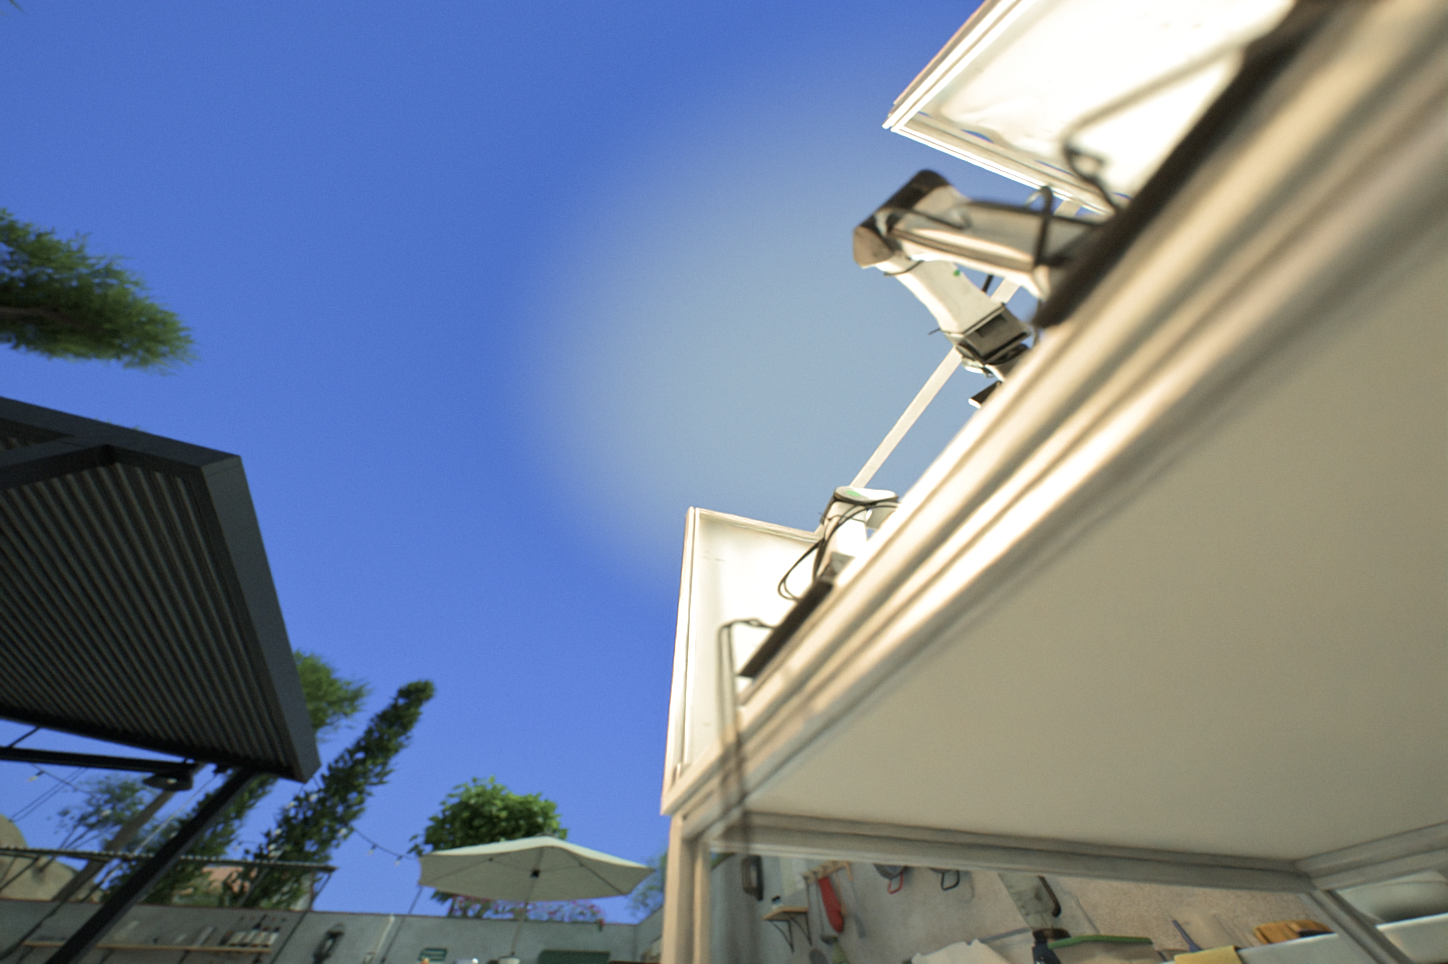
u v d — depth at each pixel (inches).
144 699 126.77
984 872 77.62
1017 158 31.93
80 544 89.14
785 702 14.49
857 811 20.76
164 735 138.63
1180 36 19.71
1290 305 6.04
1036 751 17.20
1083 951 55.39
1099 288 8.97
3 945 174.07
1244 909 49.86
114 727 139.73
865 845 20.58
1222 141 7.69
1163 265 7.37
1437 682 14.53
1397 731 16.58
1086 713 15.46
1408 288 7.21
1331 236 5.73
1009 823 21.99
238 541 81.79
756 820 20.28
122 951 183.19
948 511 10.03
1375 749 17.48
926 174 17.75
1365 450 9.08
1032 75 24.50
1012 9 19.18
